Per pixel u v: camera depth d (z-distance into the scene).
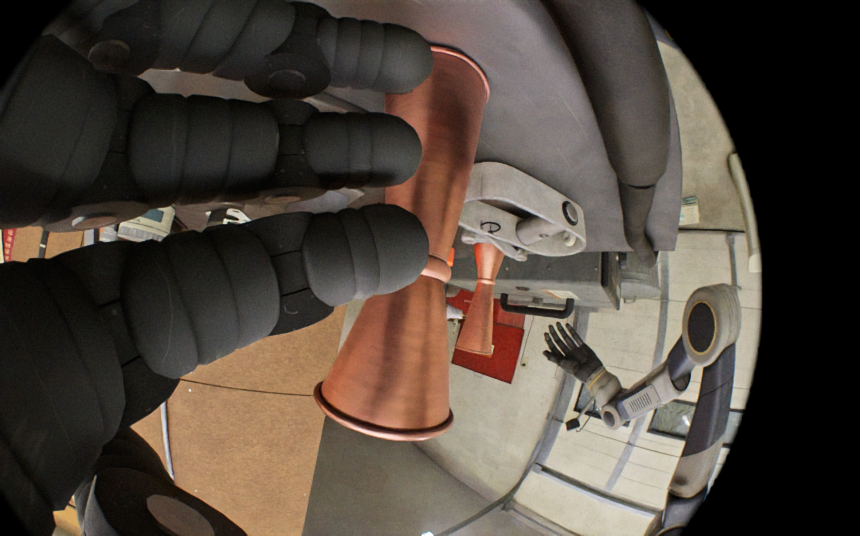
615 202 0.096
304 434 0.787
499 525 1.294
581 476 1.004
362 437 2.968
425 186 0.064
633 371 0.945
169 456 0.570
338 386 0.063
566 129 0.070
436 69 0.059
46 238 0.235
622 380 1.014
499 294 0.658
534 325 1.923
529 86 0.059
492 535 1.183
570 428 0.317
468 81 0.060
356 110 0.102
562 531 0.860
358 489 1.891
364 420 0.056
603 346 1.239
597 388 0.307
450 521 1.452
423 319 0.063
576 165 0.089
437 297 0.066
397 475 2.192
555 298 0.493
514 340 2.051
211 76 0.074
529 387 1.811
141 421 0.547
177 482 0.582
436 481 2.100
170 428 0.592
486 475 1.856
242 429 0.697
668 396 0.120
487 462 1.914
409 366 0.059
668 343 0.704
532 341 1.907
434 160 0.063
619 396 0.261
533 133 0.084
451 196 0.065
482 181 0.121
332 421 3.287
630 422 0.829
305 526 1.301
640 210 0.061
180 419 0.609
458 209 0.068
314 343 0.790
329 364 0.815
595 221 0.129
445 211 0.066
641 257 0.106
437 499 1.788
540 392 1.695
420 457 2.603
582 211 0.124
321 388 0.071
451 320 2.902
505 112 0.080
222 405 0.670
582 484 0.956
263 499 0.721
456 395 2.566
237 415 0.690
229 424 0.679
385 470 2.270
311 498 1.654
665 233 0.082
